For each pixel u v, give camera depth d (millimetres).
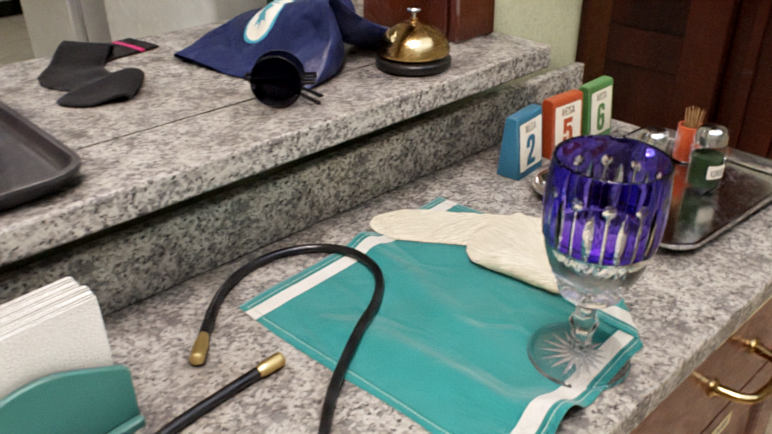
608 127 997
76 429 495
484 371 579
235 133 644
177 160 594
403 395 556
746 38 1851
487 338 611
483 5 892
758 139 1914
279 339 618
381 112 715
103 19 3627
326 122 670
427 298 658
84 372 485
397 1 928
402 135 837
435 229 770
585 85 947
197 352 585
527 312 647
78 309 476
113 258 633
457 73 785
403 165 857
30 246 517
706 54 1892
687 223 780
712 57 1884
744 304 658
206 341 601
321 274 703
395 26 786
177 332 628
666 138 801
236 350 606
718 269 706
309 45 770
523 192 852
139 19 3174
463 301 662
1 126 649
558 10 1035
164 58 843
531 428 522
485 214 797
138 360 596
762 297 690
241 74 779
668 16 1942
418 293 666
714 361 714
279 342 615
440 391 557
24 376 463
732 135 1948
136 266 652
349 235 769
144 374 582
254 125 660
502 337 615
